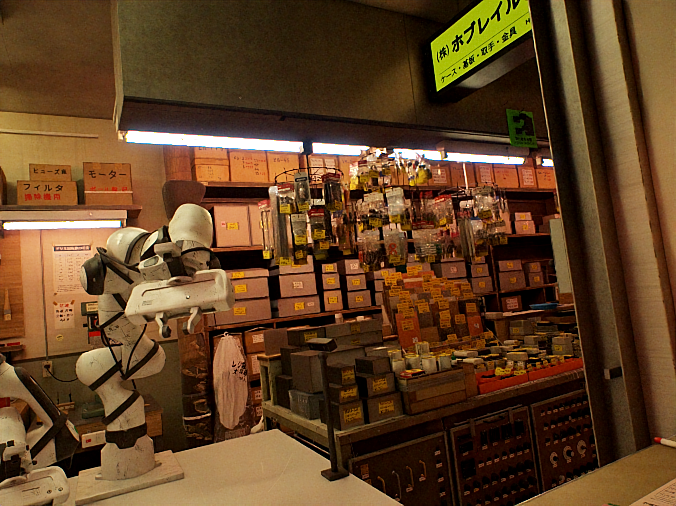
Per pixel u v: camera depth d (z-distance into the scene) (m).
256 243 3.014
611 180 0.945
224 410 2.634
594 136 0.947
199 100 1.680
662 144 0.887
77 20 1.991
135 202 3.012
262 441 1.691
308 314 3.153
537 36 1.031
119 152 3.007
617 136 0.930
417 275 2.907
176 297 0.883
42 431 1.154
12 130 2.727
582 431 2.202
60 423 1.162
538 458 2.043
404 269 3.572
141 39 1.613
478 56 1.916
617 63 0.922
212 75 1.716
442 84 2.110
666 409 0.877
